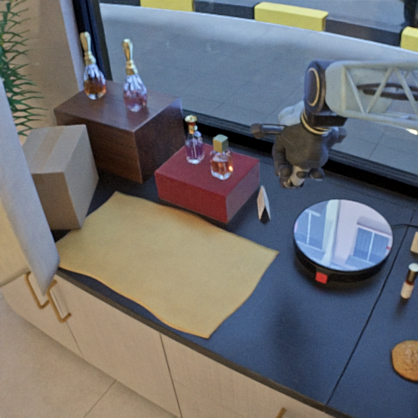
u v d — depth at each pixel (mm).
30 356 1507
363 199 1144
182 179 1124
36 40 1524
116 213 1173
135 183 1260
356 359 815
